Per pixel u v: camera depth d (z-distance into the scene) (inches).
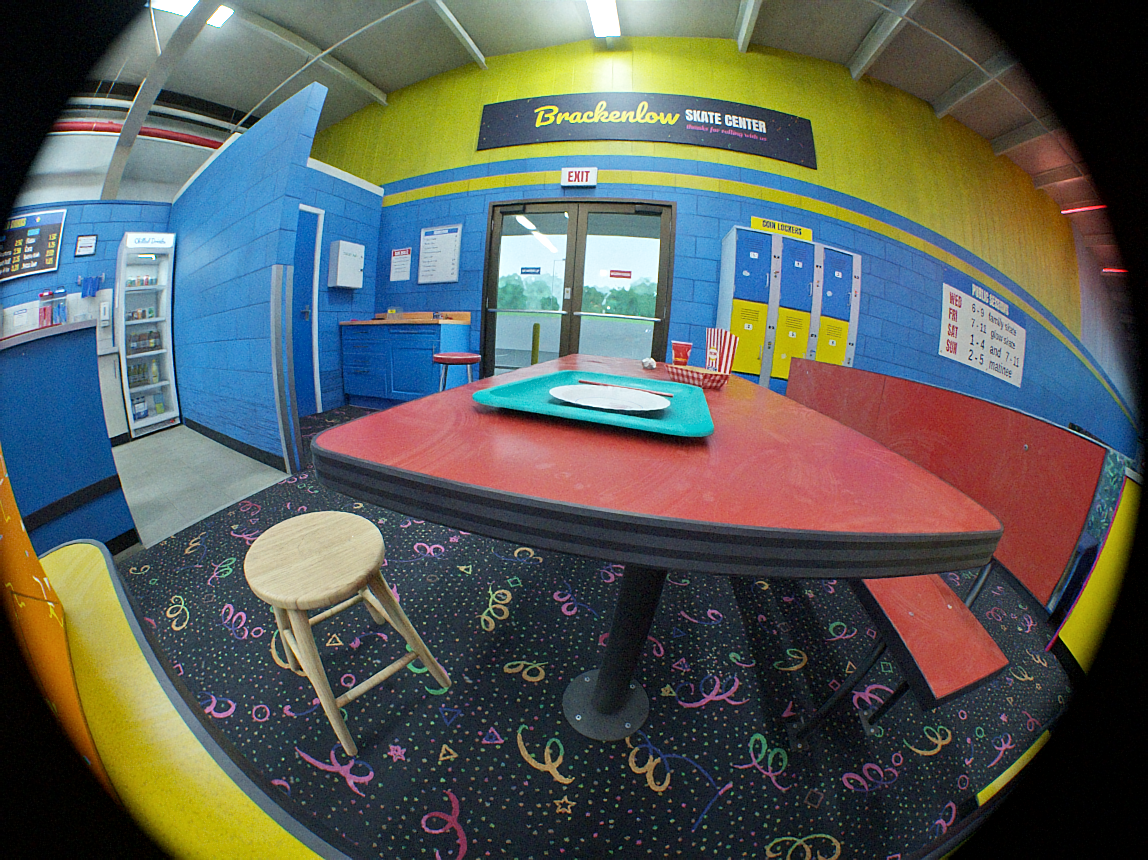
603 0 56.12
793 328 85.27
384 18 49.75
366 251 122.82
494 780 17.24
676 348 51.90
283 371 59.33
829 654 27.36
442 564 45.08
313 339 106.46
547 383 24.80
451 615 35.92
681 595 41.50
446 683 25.96
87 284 32.99
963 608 11.42
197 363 69.21
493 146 106.40
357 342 117.17
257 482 57.51
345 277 109.30
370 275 129.02
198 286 62.11
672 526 7.75
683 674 28.81
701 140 89.61
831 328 81.78
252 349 58.67
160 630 16.96
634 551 8.17
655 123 91.48
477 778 17.19
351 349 119.04
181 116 42.80
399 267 128.61
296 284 93.32
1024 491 8.08
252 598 29.34
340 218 103.50
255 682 18.93
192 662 16.45
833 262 76.41
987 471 12.43
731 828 11.23
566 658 31.39
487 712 24.01
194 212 57.59
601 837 12.39
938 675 7.83
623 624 21.09
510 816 14.08
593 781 17.65
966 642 8.57
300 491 57.93
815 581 41.31
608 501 8.66
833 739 16.43
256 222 50.72
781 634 32.40
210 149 61.74
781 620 34.77
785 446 14.31
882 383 28.90
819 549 6.99
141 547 26.30
